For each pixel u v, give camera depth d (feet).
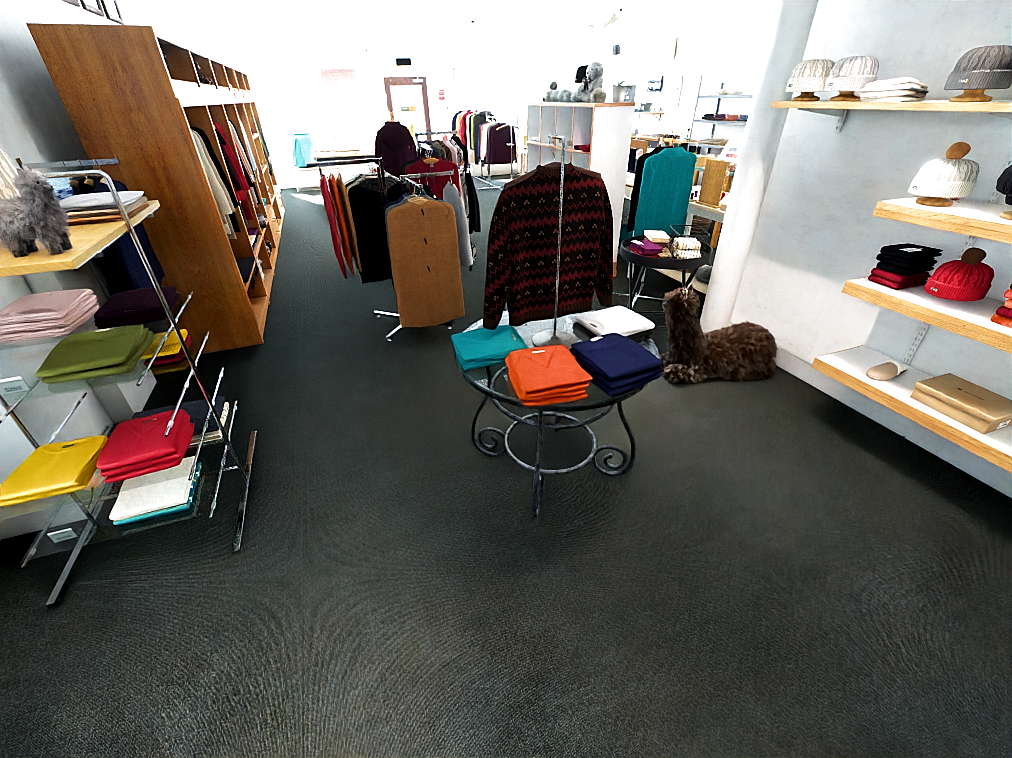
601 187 6.119
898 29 7.323
